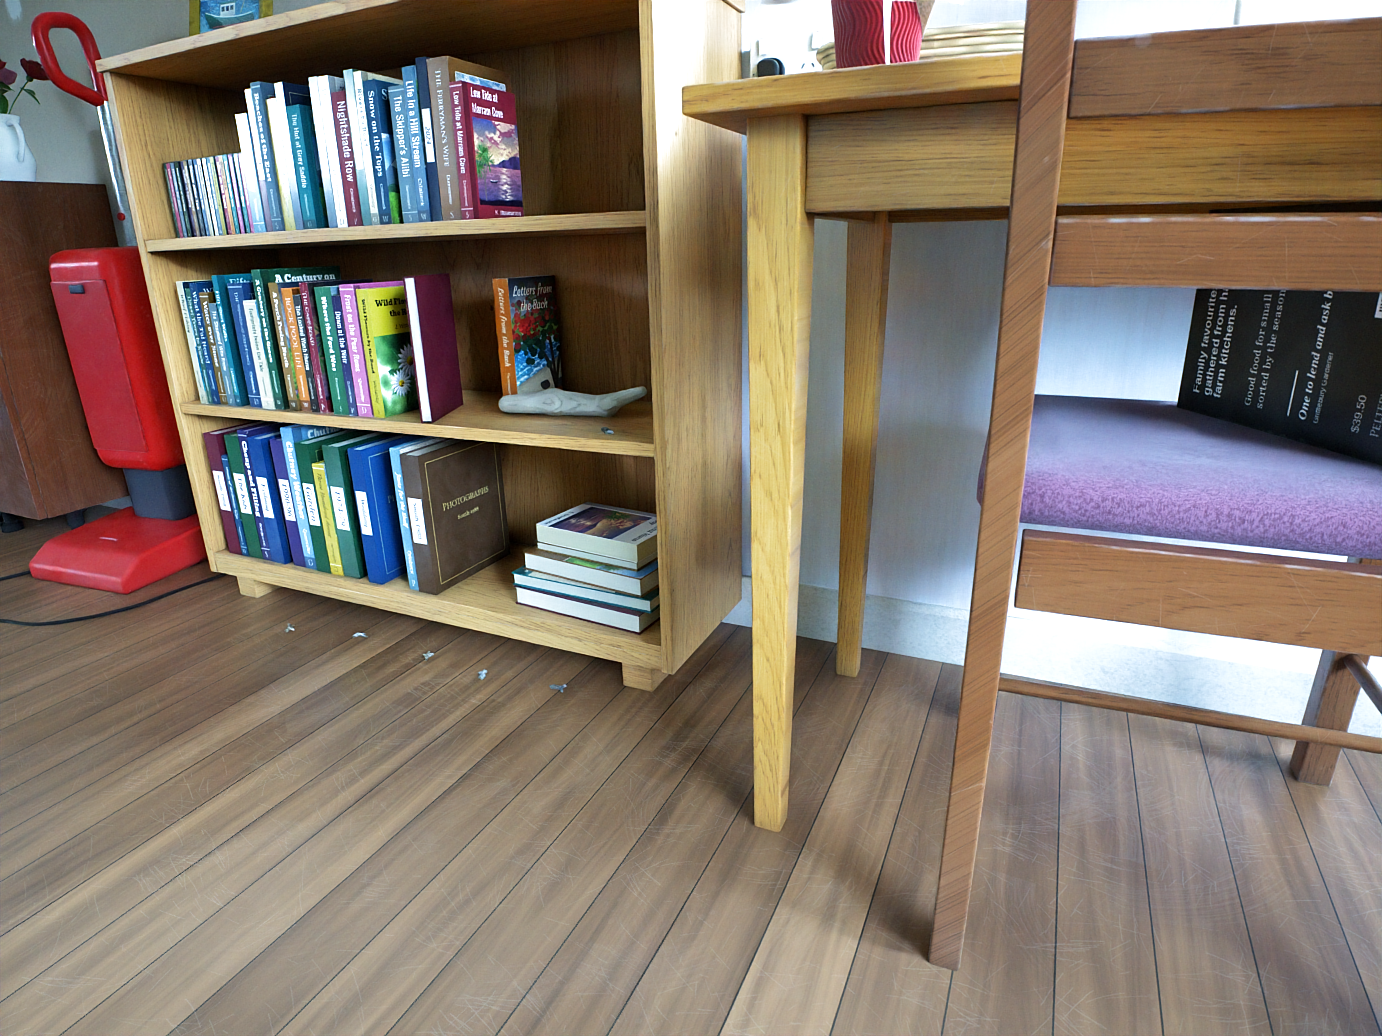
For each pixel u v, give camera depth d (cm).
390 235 107.1
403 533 126.2
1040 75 44.9
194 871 81.7
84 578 153.7
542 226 96.9
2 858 83.3
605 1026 64.6
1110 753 98.0
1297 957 68.3
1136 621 57.2
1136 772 94.2
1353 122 48.9
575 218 94.7
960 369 108.0
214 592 152.1
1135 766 95.3
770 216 65.4
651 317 94.2
